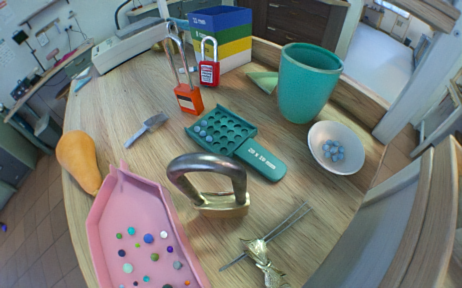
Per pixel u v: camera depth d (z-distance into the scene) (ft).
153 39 1.355
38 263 1.727
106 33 4.249
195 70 1.046
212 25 0.726
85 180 0.503
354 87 0.703
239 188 0.301
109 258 0.423
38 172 3.402
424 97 0.395
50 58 2.763
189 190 0.322
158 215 0.533
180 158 0.229
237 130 0.722
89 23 3.432
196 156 0.225
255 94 0.893
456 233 0.174
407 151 3.639
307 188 0.592
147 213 0.535
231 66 1.027
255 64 1.090
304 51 0.631
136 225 0.507
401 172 0.617
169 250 0.443
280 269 0.440
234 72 1.031
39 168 3.502
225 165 0.233
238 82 0.962
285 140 0.716
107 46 1.147
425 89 0.376
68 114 0.932
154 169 0.648
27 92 2.224
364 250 0.522
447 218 0.191
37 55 2.430
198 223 0.531
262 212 0.550
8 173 2.334
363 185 0.582
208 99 0.879
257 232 0.512
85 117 0.878
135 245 0.447
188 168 0.226
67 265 2.011
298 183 0.605
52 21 2.185
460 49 0.171
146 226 0.508
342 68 0.488
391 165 3.419
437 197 0.273
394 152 3.640
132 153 0.695
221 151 0.680
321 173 0.623
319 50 0.599
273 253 0.471
